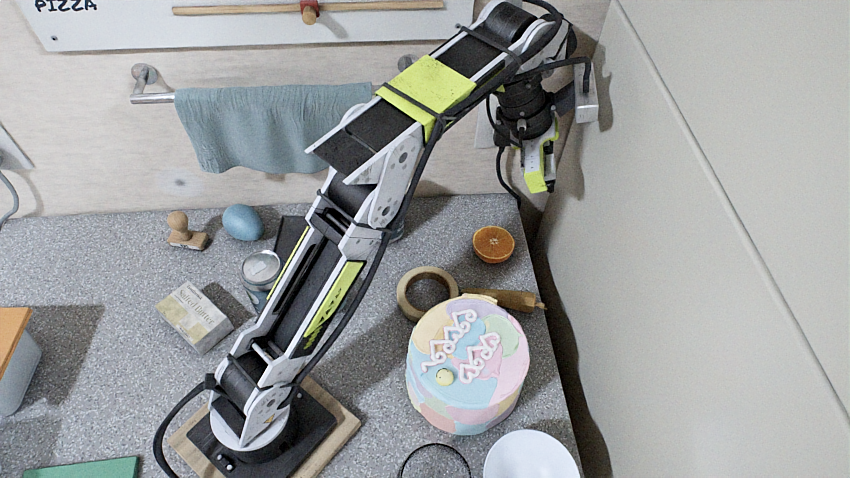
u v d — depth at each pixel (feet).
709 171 1.597
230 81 2.515
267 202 3.225
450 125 1.776
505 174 3.217
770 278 1.372
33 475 2.240
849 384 1.134
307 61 2.466
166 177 2.979
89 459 2.318
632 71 2.030
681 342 1.795
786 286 1.302
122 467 2.270
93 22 2.176
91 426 2.402
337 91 2.357
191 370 2.572
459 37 1.866
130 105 2.570
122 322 2.712
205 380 1.989
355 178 1.565
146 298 2.798
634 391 2.171
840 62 1.110
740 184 1.450
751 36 1.372
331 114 2.447
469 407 2.173
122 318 2.725
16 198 2.899
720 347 1.581
